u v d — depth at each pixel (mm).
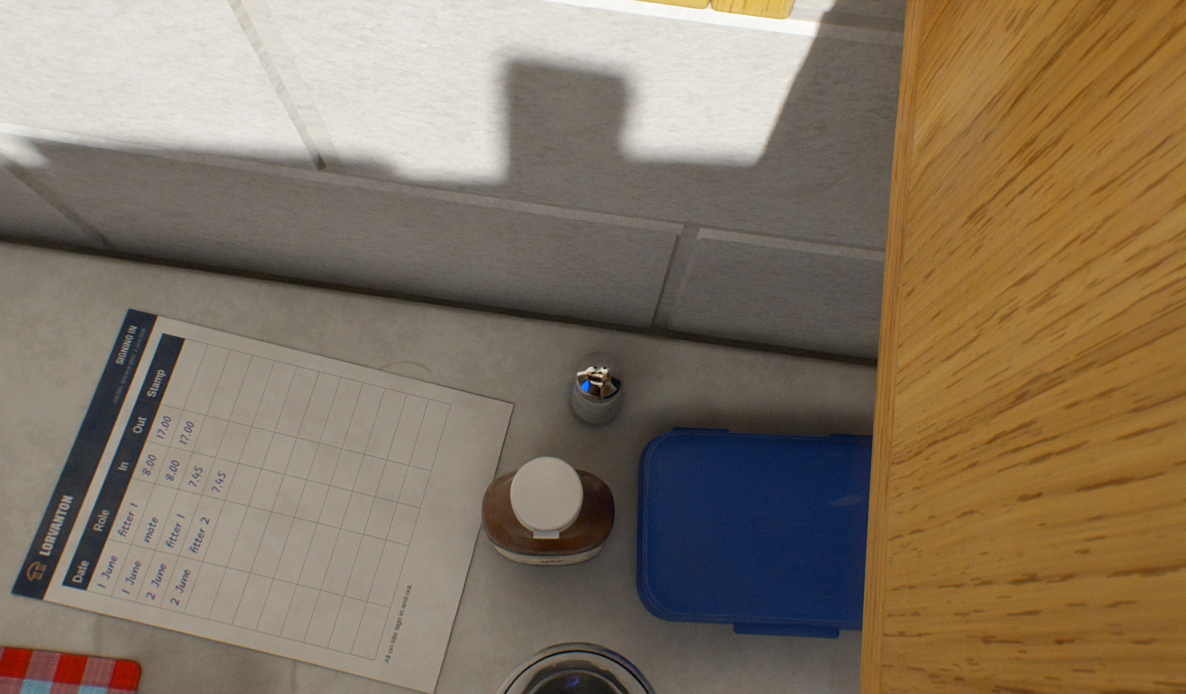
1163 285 159
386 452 760
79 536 740
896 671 254
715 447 698
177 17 492
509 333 788
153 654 722
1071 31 207
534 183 610
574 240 686
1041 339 198
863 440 708
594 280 757
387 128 569
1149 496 155
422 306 793
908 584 253
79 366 773
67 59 550
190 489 750
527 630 731
